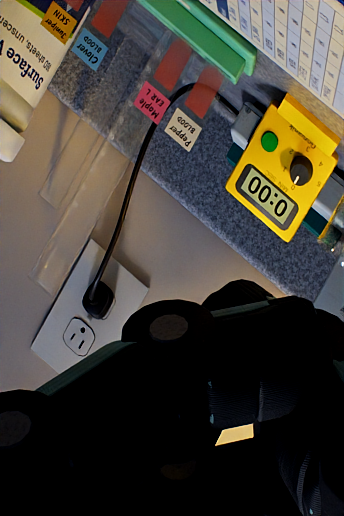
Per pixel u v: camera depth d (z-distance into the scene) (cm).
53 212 120.6
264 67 85.3
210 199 117.1
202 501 22.7
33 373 119.7
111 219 120.1
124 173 120.3
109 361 21.1
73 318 119.7
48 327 119.4
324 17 60.8
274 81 86.9
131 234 119.8
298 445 21.9
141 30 113.5
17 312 120.3
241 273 118.6
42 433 19.5
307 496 21.4
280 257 116.2
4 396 20.4
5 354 120.1
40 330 119.5
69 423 19.9
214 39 83.7
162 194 119.8
